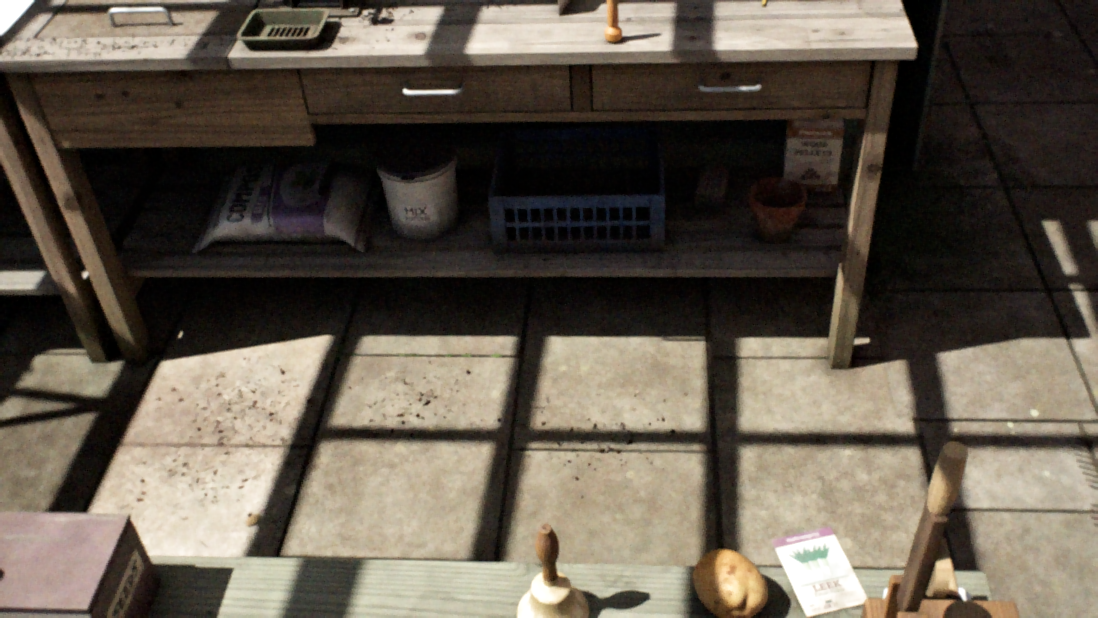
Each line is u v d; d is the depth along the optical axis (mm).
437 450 2501
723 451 2458
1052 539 2239
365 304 2900
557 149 2985
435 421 2569
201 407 2638
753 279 2902
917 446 2441
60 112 2301
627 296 2873
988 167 3231
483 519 2348
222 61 2161
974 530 2264
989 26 3870
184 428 2588
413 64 2141
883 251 2958
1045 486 2341
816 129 2649
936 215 3071
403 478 2443
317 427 2581
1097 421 2478
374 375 2692
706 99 2193
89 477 2488
